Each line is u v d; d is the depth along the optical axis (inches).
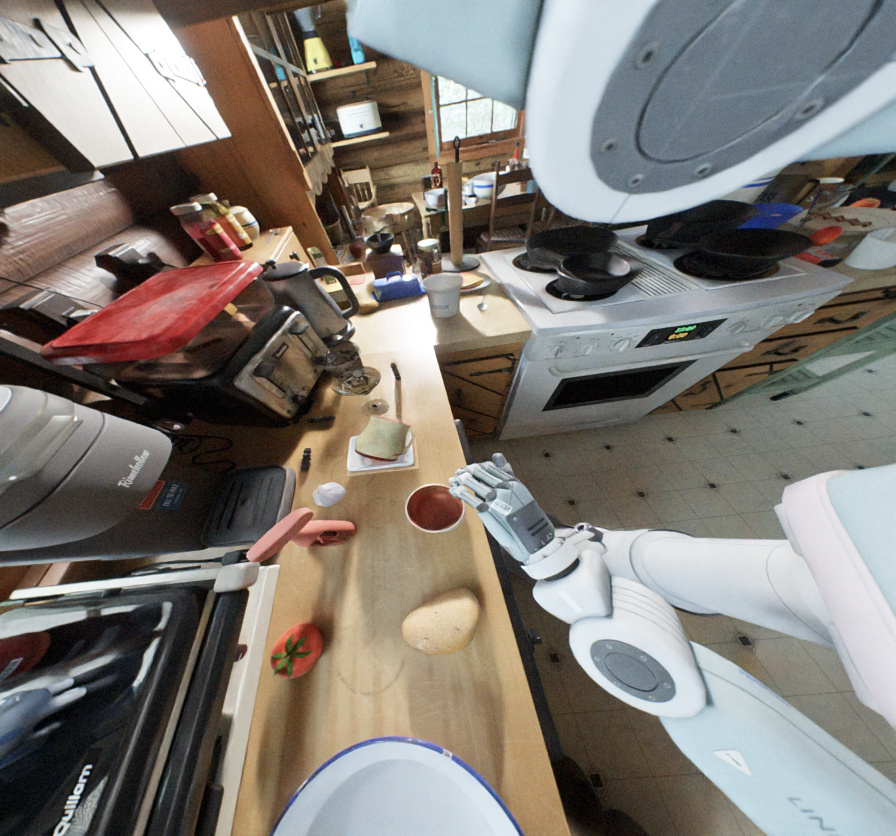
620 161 2.53
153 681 8.47
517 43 2.01
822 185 30.66
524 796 8.91
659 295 24.63
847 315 28.27
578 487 48.17
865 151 2.55
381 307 31.22
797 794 3.96
